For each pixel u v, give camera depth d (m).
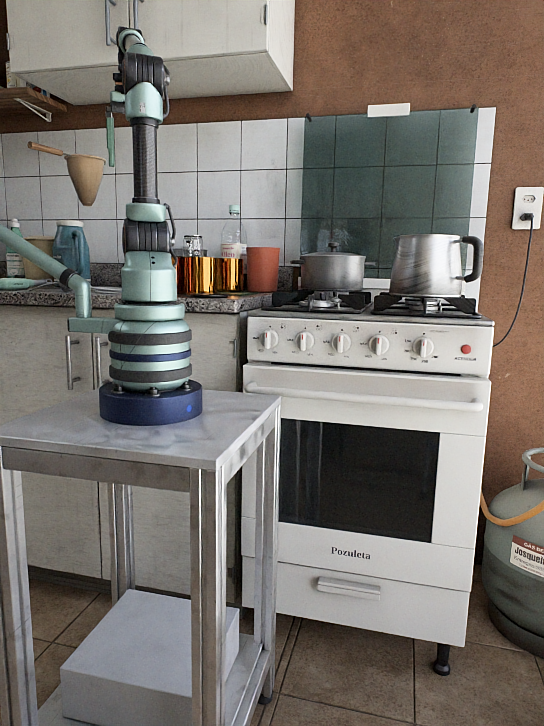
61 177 1.853
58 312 1.309
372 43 1.536
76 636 1.342
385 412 1.091
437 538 1.109
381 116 1.506
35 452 0.755
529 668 1.264
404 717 1.116
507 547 1.312
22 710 0.852
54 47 1.462
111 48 1.421
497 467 1.650
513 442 1.625
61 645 1.309
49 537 1.437
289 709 1.131
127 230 0.852
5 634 0.836
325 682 1.207
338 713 1.123
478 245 1.075
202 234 1.757
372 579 1.175
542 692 1.192
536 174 1.486
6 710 0.855
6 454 0.769
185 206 1.756
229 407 0.949
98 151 1.801
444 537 1.105
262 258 1.556
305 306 1.233
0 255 1.971
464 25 1.469
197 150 1.716
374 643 1.338
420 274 1.116
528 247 1.442
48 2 1.444
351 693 1.177
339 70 1.571
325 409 1.123
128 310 0.827
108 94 1.679
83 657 0.930
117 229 1.832
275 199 1.676
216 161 1.703
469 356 1.055
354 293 1.467
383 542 1.141
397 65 1.529
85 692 0.901
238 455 0.786
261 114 1.650
